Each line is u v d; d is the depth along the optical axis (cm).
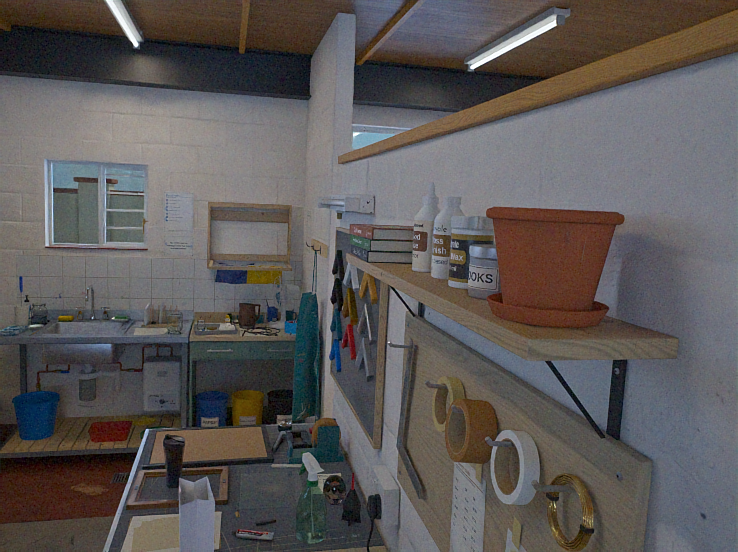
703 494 59.9
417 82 475.4
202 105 452.8
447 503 121.9
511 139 101.9
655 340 62.1
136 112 443.6
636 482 66.3
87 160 440.5
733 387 56.5
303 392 379.1
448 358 122.9
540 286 65.9
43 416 410.7
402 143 160.7
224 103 456.1
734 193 57.0
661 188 66.7
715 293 58.9
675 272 64.2
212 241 466.0
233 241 469.6
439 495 126.5
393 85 471.5
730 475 56.4
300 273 483.0
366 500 199.9
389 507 161.2
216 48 436.5
